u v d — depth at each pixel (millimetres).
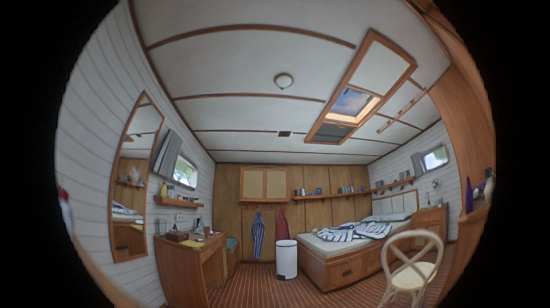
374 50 609
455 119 438
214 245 1110
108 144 373
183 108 1201
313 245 1556
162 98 890
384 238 1232
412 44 408
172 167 1061
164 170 940
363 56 664
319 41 656
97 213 225
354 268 1082
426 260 634
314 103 1252
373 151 2368
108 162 378
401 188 1910
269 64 854
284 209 2603
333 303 747
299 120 1522
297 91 1114
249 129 1680
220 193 2561
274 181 2542
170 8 282
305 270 1577
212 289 1020
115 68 276
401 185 1986
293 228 2483
